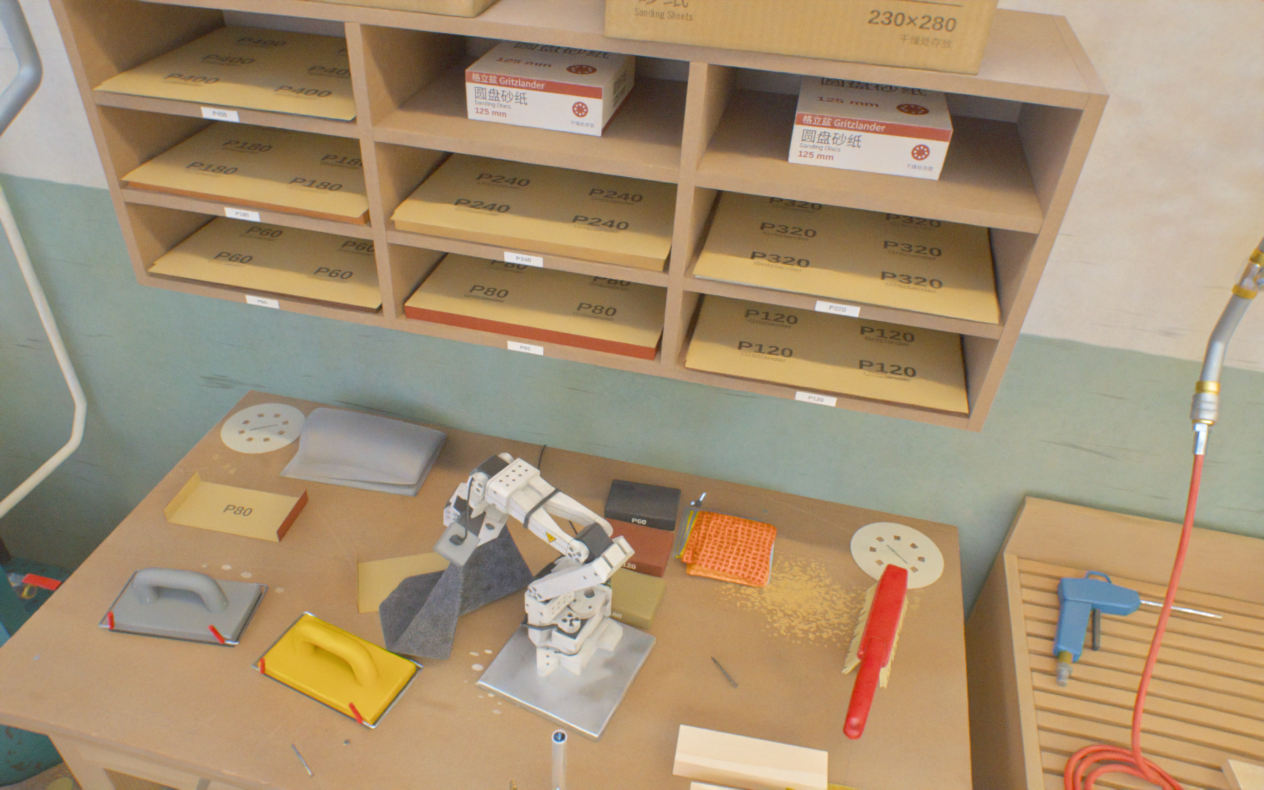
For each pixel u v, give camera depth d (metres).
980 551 1.347
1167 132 0.940
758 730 1.047
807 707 1.074
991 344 0.884
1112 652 1.164
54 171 1.334
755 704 1.074
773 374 0.946
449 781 0.982
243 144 1.073
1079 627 1.158
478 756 1.007
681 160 0.823
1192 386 1.106
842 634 1.162
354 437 1.355
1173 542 1.207
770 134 0.907
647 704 1.068
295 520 1.281
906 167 0.833
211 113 0.912
